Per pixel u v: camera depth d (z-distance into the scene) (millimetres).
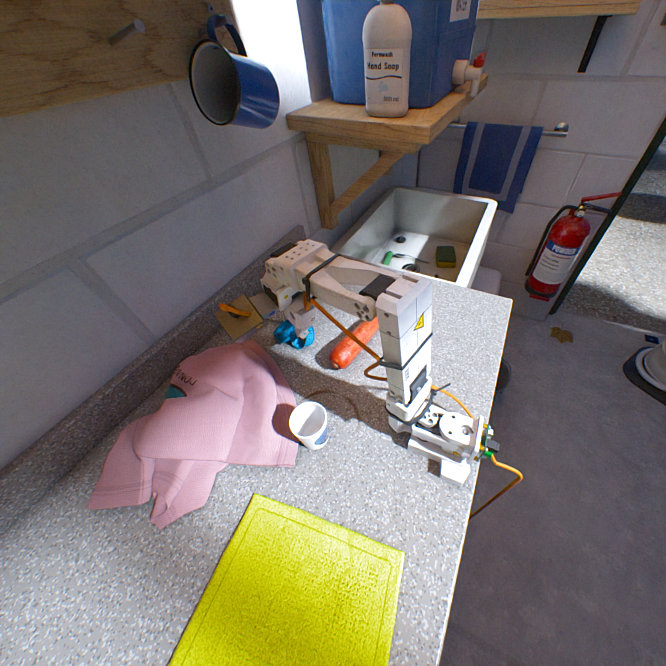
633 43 893
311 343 515
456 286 621
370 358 502
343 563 316
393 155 592
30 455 351
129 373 428
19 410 344
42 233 318
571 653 849
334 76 583
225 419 397
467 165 1240
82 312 372
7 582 317
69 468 391
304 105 617
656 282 1923
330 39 544
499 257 1562
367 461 388
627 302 1807
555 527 1053
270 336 544
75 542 339
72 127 315
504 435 1281
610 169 1118
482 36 1023
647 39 877
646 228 2368
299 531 336
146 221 412
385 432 414
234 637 282
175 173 424
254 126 427
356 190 684
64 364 370
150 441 361
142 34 327
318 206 760
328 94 676
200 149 450
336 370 488
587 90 1002
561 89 1028
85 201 343
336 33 530
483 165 1219
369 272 283
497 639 873
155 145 391
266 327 560
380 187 1092
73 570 322
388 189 1100
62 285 346
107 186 357
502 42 1012
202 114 434
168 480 361
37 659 278
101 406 405
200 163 457
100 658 277
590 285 1925
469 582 961
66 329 362
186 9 358
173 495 350
